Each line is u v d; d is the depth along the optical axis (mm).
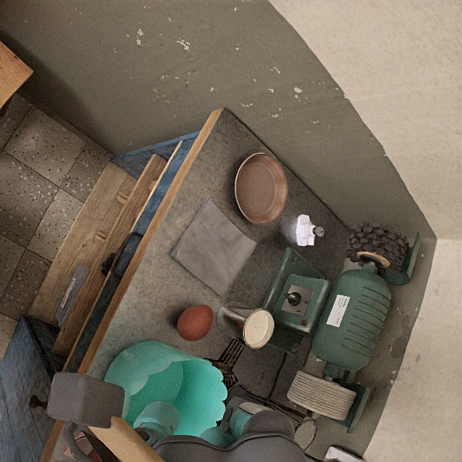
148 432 203
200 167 675
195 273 671
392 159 635
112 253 931
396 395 709
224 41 540
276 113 668
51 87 964
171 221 644
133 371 525
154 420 215
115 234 945
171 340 656
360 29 411
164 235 637
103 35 638
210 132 684
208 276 688
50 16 629
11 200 1129
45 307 1135
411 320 776
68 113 1104
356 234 762
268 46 513
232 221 724
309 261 890
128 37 618
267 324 703
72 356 703
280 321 765
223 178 710
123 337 595
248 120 732
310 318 715
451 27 340
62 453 521
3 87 727
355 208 883
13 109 1103
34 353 824
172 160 834
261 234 782
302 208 861
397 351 762
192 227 664
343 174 764
